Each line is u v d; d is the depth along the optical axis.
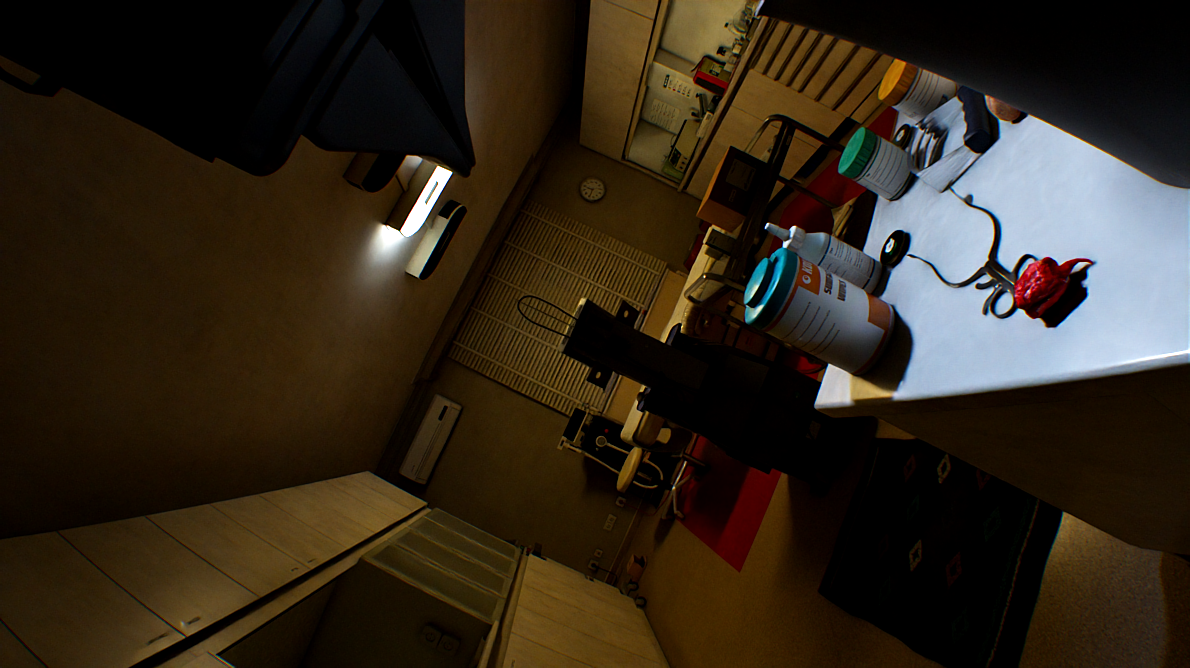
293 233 2.174
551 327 5.213
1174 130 0.195
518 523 4.896
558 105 5.473
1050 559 0.896
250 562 1.542
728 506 2.983
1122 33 0.174
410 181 3.059
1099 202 0.308
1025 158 0.417
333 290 2.744
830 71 3.211
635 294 5.317
